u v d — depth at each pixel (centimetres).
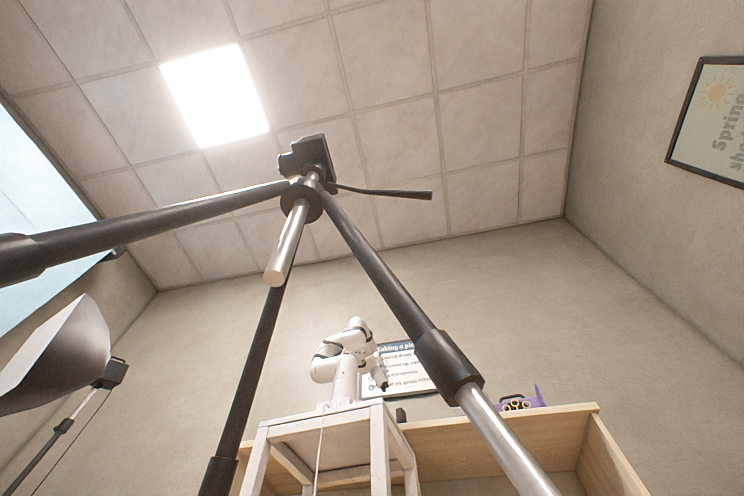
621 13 176.9
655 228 178.7
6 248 19.9
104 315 263.8
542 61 212.6
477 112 230.2
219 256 300.9
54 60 216.0
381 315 226.1
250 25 203.3
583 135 225.8
